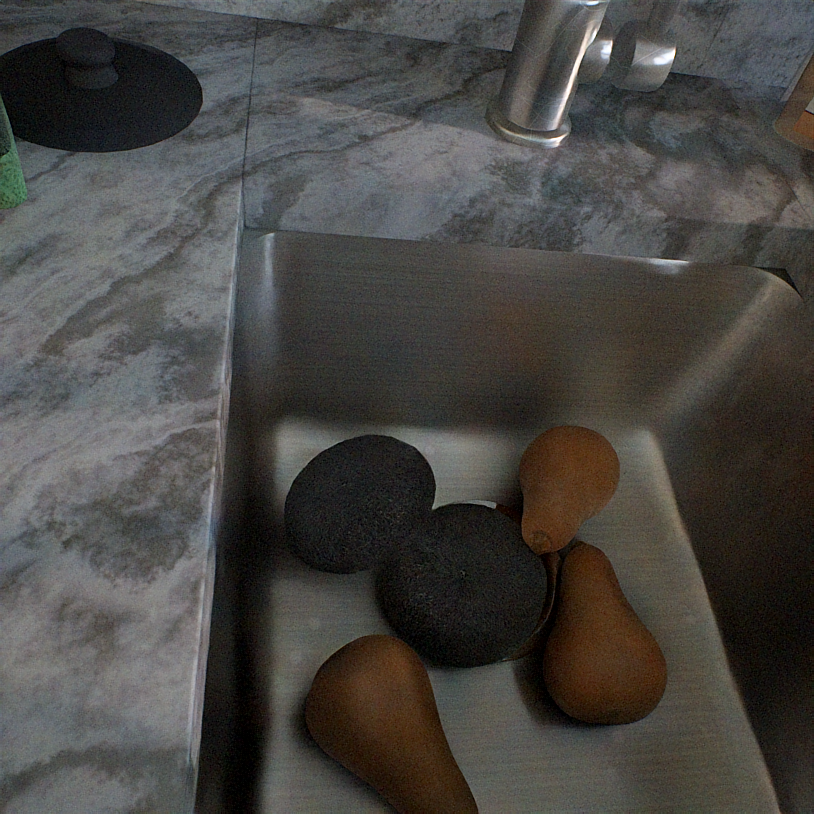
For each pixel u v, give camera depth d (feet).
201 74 1.228
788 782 1.292
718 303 1.417
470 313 1.379
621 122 1.378
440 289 1.319
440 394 1.585
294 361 1.449
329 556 1.305
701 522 1.588
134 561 0.703
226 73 1.243
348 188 1.115
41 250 0.925
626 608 1.341
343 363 1.468
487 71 1.406
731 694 1.421
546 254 1.272
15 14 1.239
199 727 0.693
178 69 1.201
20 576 0.676
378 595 1.445
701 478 1.597
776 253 1.313
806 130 1.376
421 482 1.361
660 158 1.324
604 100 1.418
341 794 1.218
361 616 1.412
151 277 0.930
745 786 1.331
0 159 0.902
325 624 1.387
